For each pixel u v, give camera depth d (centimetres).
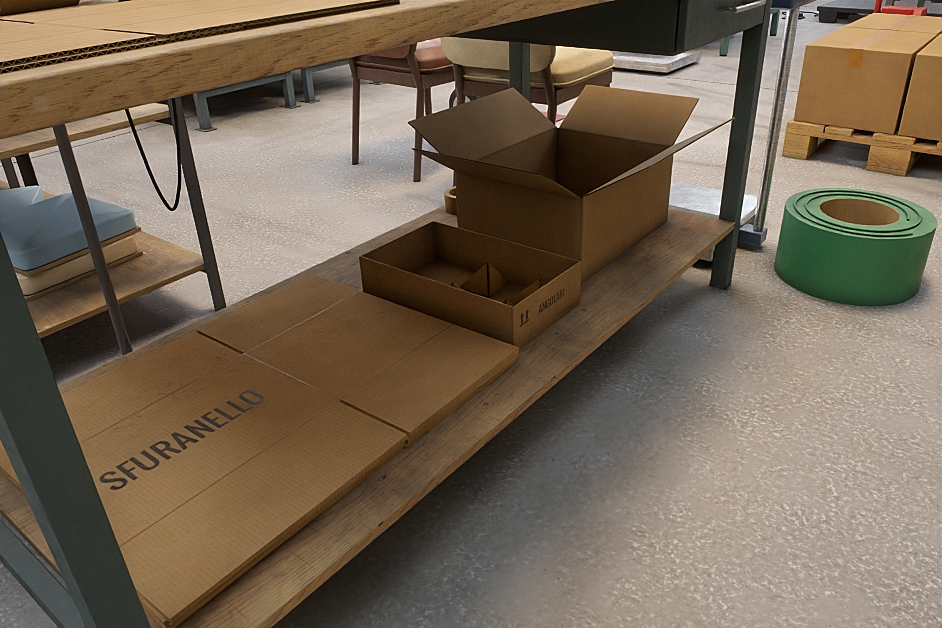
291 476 103.7
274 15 64.4
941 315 182.0
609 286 158.9
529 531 123.9
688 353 170.9
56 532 61.6
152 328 190.6
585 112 198.5
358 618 109.5
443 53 273.2
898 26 315.2
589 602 110.6
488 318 136.3
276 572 92.5
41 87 47.5
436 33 75.8
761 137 324.7
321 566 93.2
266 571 92.7
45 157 339.4
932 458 135.6
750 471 134.7
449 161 155.6
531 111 198.5
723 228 184.8
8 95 46.1
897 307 186.3
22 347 55.1
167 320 194.1
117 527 95.9
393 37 71.2
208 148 340.5
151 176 140.0
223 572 88.7
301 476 103.7
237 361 131.3
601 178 197.1
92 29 62.0
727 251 192.9
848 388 156.3
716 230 183.8
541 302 138.8
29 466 58.1
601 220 159.5
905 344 170.8
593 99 200.2
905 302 188.5
